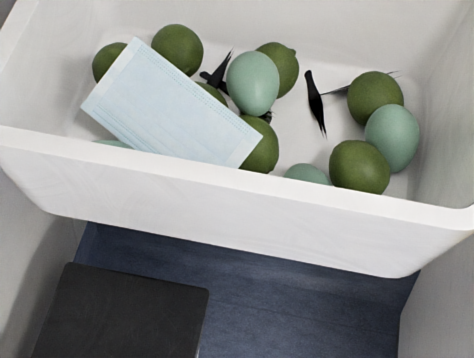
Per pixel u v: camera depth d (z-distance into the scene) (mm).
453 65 855
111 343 1103
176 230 790
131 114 821
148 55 821
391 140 818
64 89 875
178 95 815
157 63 819
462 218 667
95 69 875
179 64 889
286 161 867
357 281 1581
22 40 775
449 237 679
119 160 682
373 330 1538
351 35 933
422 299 1308
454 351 1029
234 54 966
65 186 742
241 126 808
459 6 877
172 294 1156
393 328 1543
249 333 1518
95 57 880
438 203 772
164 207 741
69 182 732
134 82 821
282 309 1554
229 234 771
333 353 1503
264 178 680
